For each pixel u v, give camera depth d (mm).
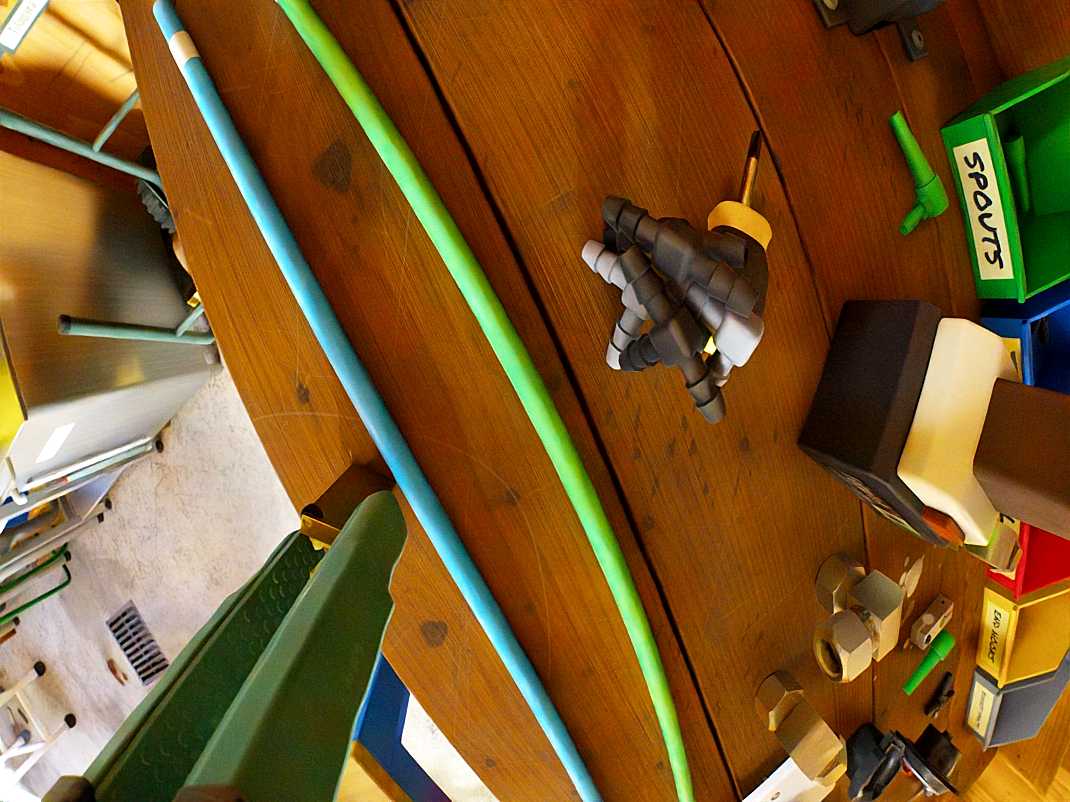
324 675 58
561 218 156
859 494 171
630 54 148
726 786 210
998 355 87
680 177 157
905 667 218
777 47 151
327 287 152
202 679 63
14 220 386
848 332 157
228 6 129
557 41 145
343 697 61
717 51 150
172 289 849
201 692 61
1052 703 184
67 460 567
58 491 593
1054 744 207
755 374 170
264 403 156
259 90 138
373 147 146
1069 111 116
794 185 161
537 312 160
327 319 144
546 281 158
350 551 87
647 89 151
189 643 71
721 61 150
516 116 149
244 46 133
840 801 236
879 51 153
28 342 392
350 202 148
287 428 158
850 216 165
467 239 154
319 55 130
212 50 131
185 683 58
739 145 156
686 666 190
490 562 172
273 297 150
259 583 93
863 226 166
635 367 143
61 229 502
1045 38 114
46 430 432
